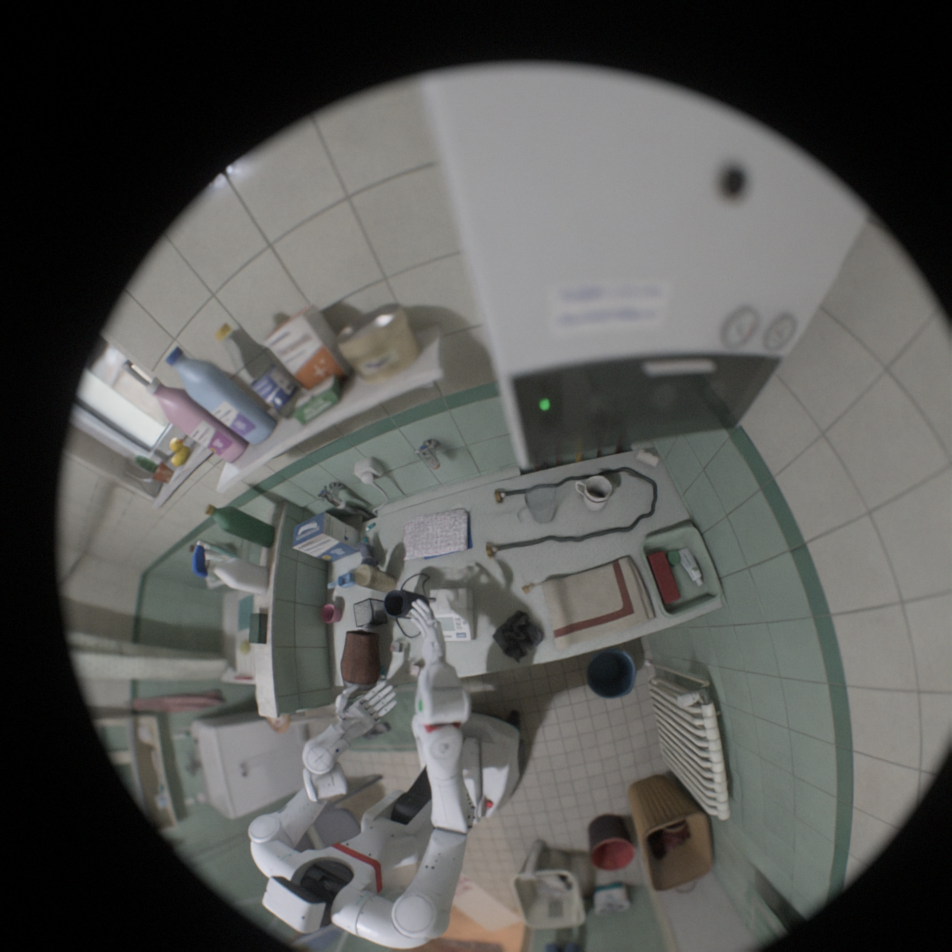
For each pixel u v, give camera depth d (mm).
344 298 299
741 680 597
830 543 297
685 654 977
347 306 313
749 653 561
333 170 107
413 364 356
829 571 304
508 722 1220
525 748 1321
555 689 1435
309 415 342
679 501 808
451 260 300
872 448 185
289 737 1208
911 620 140
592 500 760
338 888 190
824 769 246
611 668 1434
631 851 834
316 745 381
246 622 1175
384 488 852
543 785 1221
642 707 1327
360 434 606
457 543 820
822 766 254
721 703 706
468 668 708
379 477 734
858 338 144
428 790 664
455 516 862
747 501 507
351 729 474
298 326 254
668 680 1201
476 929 726
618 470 859
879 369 134
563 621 684
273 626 566
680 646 1019
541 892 836
